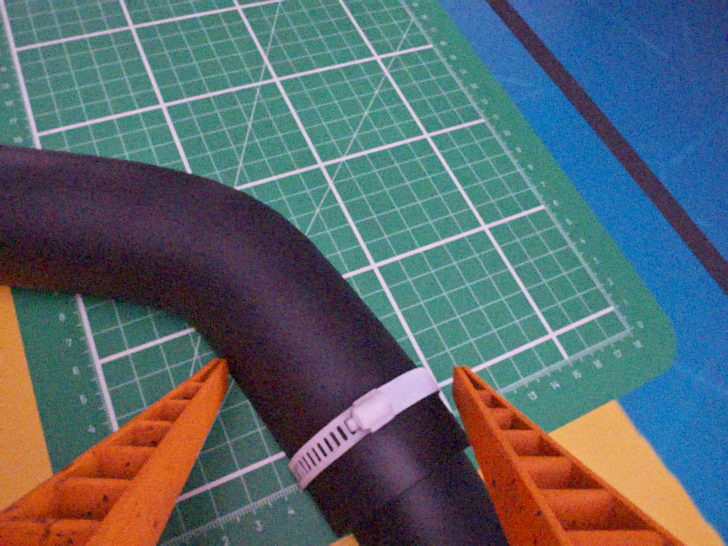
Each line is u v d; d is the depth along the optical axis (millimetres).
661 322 220
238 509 168
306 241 169
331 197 226
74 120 226
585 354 209
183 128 231
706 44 315
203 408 132
